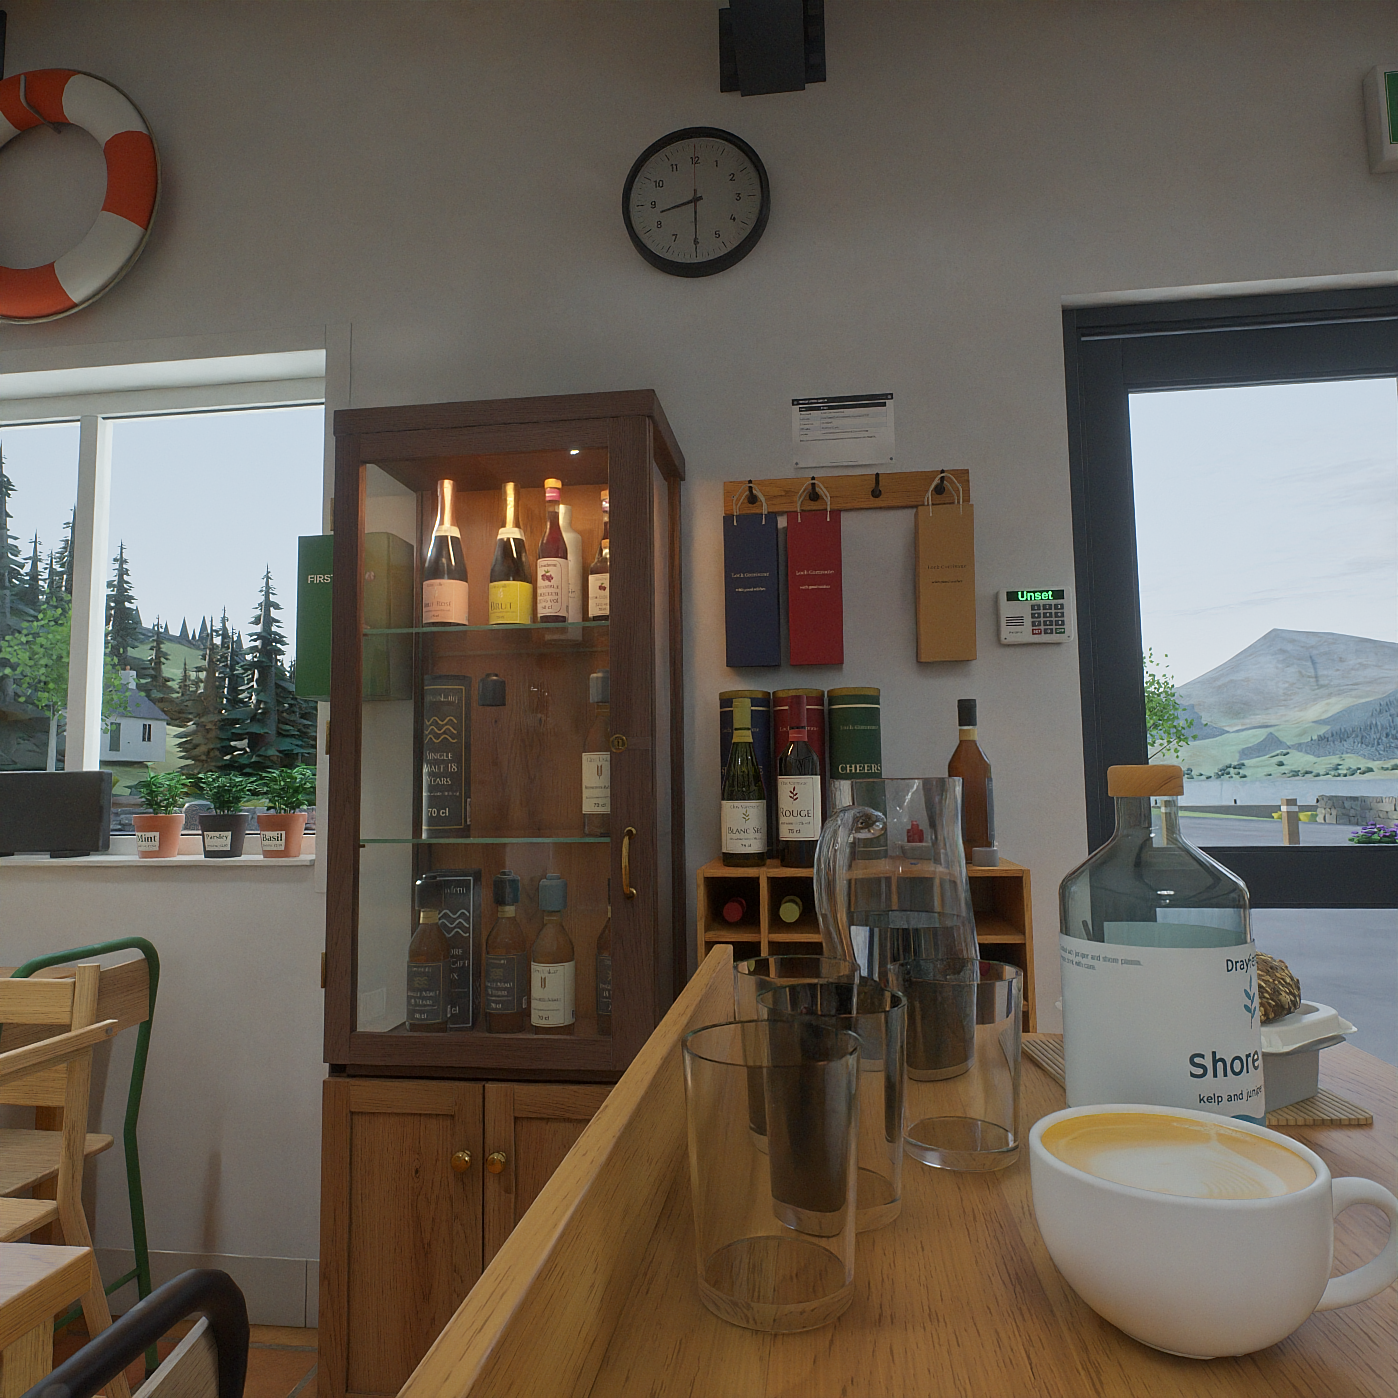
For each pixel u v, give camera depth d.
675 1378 0.343
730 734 1.908
